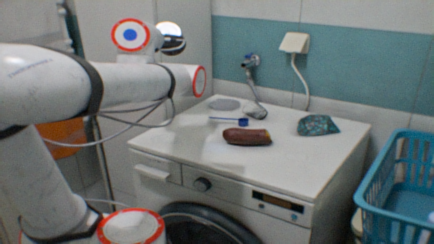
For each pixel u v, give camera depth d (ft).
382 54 4.222
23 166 1.973
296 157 3.852
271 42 4.823
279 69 4.939
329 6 4.272
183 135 4.319
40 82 1.502
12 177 1.991
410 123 4.413
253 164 3.747
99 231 2.387
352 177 4.423
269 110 4.895
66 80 1.545
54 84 1.521
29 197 2.114
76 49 5.374
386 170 4.036
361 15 4.148
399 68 4.200
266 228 3.738
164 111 4.860
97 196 6.547
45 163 2.082
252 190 3.577
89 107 1.629
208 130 4.420
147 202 4.560
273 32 4.748
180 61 4.824
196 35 4.938
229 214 3.959
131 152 4.249
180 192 4.157
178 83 2.478
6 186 2.045
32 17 4.384
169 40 3.273
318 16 4.383
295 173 3.594
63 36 4.855
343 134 4.276
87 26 4.816
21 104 1.510
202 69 2.819
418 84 4.176
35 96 1.506
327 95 4.770
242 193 3.665
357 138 4.187
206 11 4.965
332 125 4.321
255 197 3.599
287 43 4.556
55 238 2.330
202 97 5.461
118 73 1.818
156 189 4.351
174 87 2.402
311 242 3.639
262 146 4.064
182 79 2.542
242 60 5.156
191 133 4.359
